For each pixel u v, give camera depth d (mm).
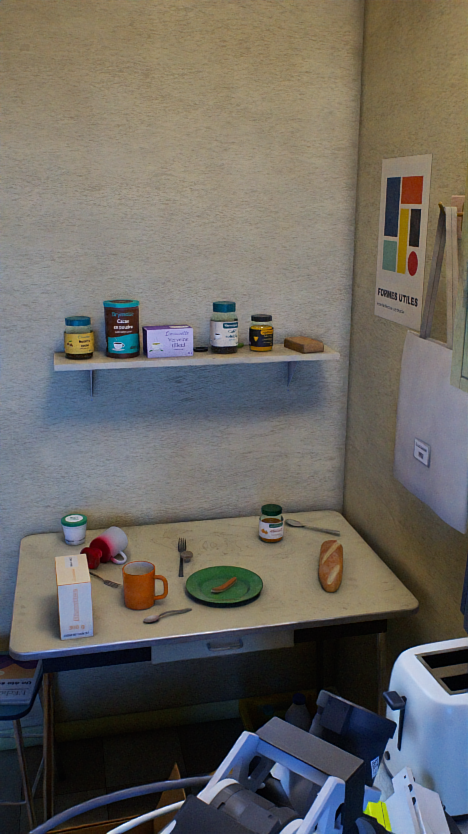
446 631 1884
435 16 1771
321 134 2232
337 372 2437
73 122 2083
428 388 1744
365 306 2277
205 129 2160
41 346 2220
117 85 2082
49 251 2156
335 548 2147
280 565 2152
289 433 2456
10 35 1996
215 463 2429
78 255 2176
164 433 2367
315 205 2283
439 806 657
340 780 506
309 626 1876
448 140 1744
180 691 2619
